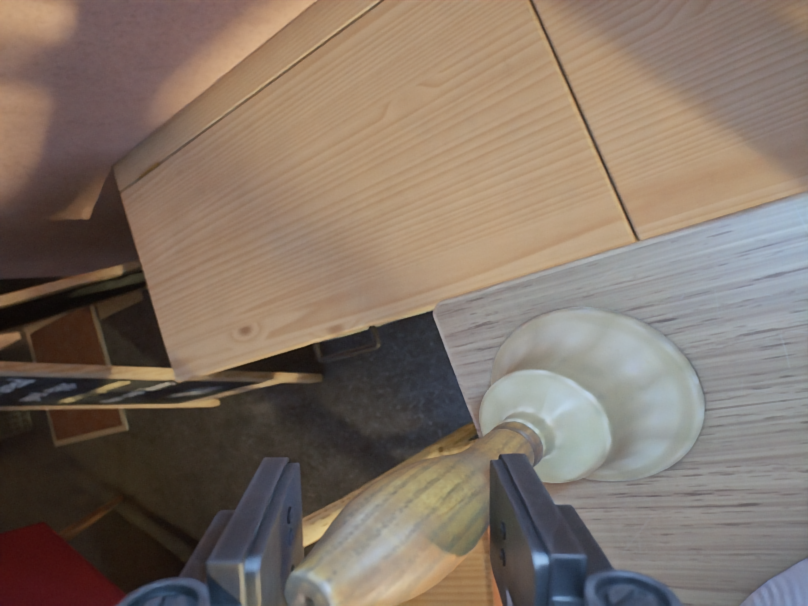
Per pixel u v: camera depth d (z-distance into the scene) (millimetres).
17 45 614
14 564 1565
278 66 710
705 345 198
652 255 205
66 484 2184
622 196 484
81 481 2107
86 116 789
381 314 647
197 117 813
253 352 783
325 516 685
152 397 1303
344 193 664
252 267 770
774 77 415
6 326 1188
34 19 582
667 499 209
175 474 1733
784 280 183
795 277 181
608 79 482
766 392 188
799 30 404
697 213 452
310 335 716
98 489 2034
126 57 682
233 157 774
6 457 2516
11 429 2457
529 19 518
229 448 1565
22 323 1249
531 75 521
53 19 589
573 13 495
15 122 759
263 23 684
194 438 1659
